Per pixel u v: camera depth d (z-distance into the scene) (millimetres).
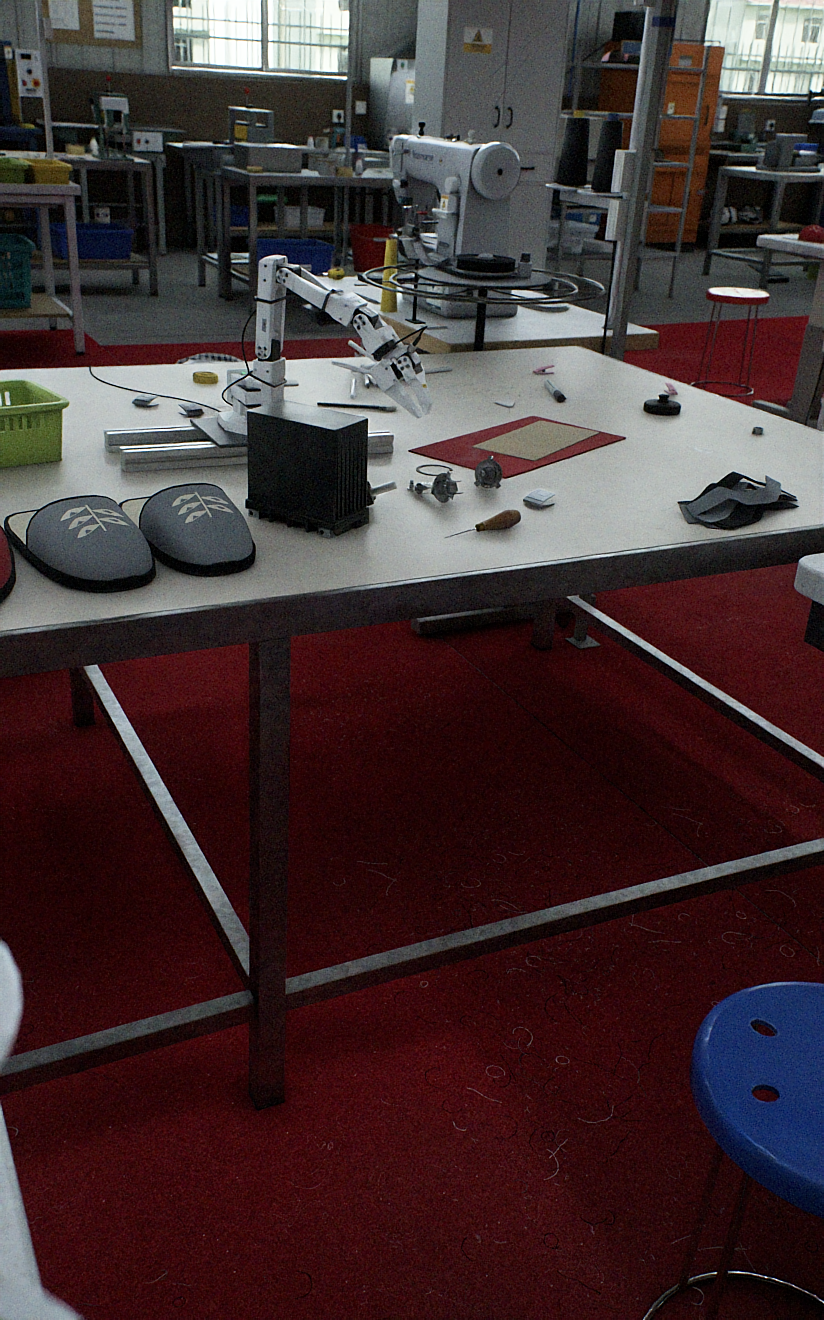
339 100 10001
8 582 1374
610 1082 1815
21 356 5995
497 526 1665
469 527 1678
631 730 2810
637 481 1914
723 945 2118
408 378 1799
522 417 2253
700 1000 1988
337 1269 1515
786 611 3514
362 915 2137
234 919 1815
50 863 2236
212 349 6416
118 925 2084
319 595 1433
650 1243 1572
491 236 3045
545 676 3047
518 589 1557
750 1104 1166
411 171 3240
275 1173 1638
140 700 2825
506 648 3190
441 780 2564
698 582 3693
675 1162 1690
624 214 2811
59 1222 1558
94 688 2469
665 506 1804
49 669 1324
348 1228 1568
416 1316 1465
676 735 2800
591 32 10847
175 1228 1557
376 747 2678
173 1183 1617
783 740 2412
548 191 8037
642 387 2523
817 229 5175
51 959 2000
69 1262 1509
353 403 2288
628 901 1908
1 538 1405
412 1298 1485
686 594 3599
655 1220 1604
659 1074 1835
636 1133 1731
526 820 2441
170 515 1488
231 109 7815
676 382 2583
